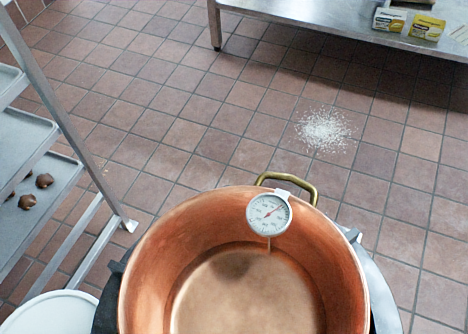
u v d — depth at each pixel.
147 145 1.676
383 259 1.359
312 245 0.626
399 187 1.518
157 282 0.616
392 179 1.542
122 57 2.002
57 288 1.340
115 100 1.833
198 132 1.707
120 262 0.751
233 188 0.603
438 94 1.785
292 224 0.630
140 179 1.579
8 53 2.050
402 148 1.622
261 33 2.073
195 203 0.597
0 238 1.017
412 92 1.800
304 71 1.899
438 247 1.377
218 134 1.697
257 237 0.685
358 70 1.891
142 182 1.571
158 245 0.592
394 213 1.456
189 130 1.715
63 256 1.160
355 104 1.768
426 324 1.236
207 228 0.657
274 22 2.121
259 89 1.841
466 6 1.686
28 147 0.964
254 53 1.986
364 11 1.644
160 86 1.875
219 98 1.817
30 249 1.424
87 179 1.588
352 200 1.493
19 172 0.901
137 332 0.533
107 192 1.234
